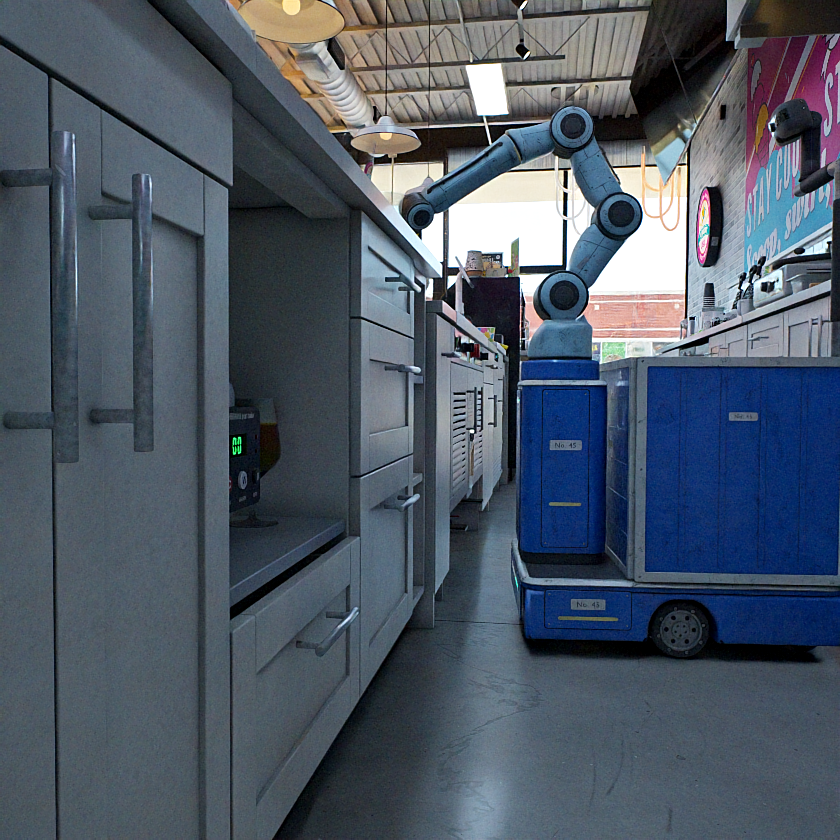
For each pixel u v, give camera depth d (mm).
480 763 1320
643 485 1805
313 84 8758
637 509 1807
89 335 513
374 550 1397
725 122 7656
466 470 2819
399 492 1626
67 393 426
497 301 5382
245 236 1266
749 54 6735
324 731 1068
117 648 564
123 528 570
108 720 553
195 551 687
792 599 1798
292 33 2921
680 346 4903
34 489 460
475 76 6703
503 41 7665
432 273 1952
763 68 6283
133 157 565
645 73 7272
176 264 647
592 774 1283
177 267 649
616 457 1999
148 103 585
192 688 684
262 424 1161
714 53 5340
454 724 1474
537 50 7862
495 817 1152
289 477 1267
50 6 470
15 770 446
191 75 654
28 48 451
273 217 1257
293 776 939
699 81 5850
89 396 514
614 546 2018
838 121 4625
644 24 7298
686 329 6199
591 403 1961
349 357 1259
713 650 1907
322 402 1255
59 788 487
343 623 1012
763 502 1789
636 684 1682
